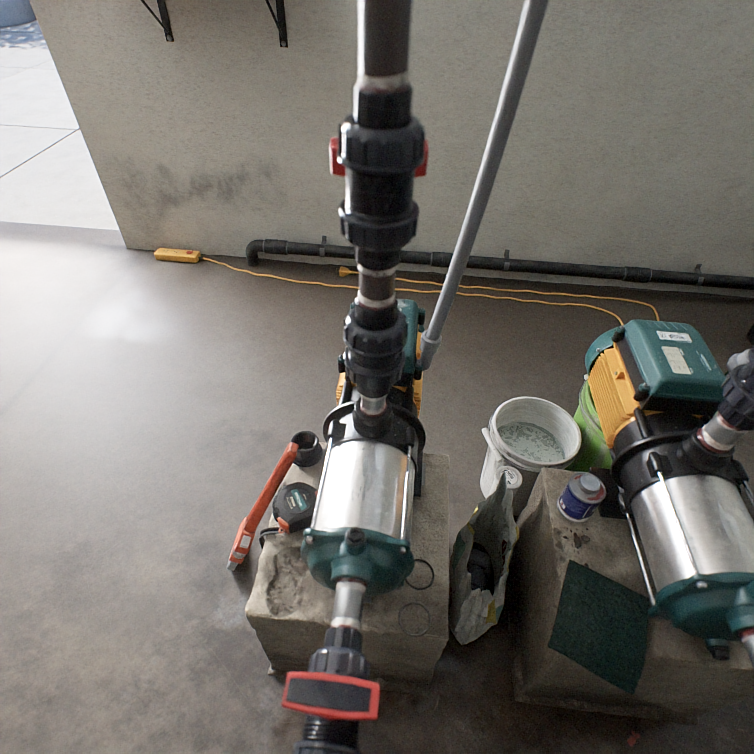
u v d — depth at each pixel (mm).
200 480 1241
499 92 1472
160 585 1051
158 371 1520
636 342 831
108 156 1753
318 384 1495
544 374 1550
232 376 1511
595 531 810
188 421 1379
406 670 837
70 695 904
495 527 1062
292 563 767
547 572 817
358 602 575
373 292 543
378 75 389
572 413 1434
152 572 1071
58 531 1134
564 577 756
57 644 964
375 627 695
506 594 1054
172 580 1059
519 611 966
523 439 1171
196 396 1448
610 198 1665
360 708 453
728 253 1760
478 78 1452
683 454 708
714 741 876
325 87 1515
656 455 723
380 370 614
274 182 1755
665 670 713
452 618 952
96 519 1158
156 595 1036
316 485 863
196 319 1710
